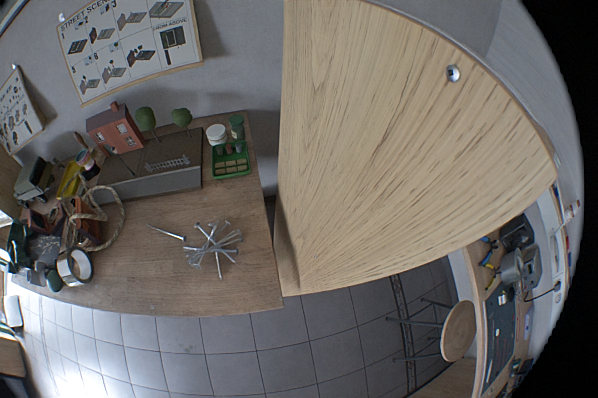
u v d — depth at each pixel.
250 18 0.410
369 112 0.099
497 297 0.272
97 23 0.263
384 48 0.068
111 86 0.425
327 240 0.208
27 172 0.399
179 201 0.506
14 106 0.268
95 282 0.381
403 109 0.071
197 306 0.373
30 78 0.262
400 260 0.088
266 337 0.919
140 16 0.303
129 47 0.360
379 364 0.754
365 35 0.077
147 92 0.543
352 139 0.126
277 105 0.705
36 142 0.487
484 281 0.324
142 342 0.859
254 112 0.718
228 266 0.420
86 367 0.644
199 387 0.734
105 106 0.526
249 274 0.410
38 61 0.240
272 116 0.748
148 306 0.365
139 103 0.568
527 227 0.231
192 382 0.749
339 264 0.179
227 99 0.647
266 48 0.502
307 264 0.318
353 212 0.142
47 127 0.467
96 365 0.683
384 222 0.103
